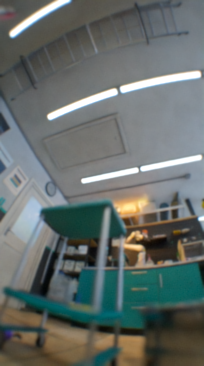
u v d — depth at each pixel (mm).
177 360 207
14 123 2068
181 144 2163
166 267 1532
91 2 961
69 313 352
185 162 2378
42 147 2429
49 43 1207
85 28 1103
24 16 1012
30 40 1261
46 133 2240
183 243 1865
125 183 2833
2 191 1703
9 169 1889
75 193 3159
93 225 904
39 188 2486
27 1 867
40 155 2550
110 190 2977
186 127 1964
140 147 2288
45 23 1122
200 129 1945
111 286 1550
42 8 972
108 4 977
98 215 822
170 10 881
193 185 2710
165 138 2133
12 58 1404
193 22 987
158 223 2742
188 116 1847
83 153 2444
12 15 305
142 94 1739
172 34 1025
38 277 1890
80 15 1079
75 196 3203
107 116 1988
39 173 2580
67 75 1624
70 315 345
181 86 1585
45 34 1227
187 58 1322
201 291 1141
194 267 1392
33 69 1547
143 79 1602
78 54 1433
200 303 298
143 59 1427
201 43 1147
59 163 2628
